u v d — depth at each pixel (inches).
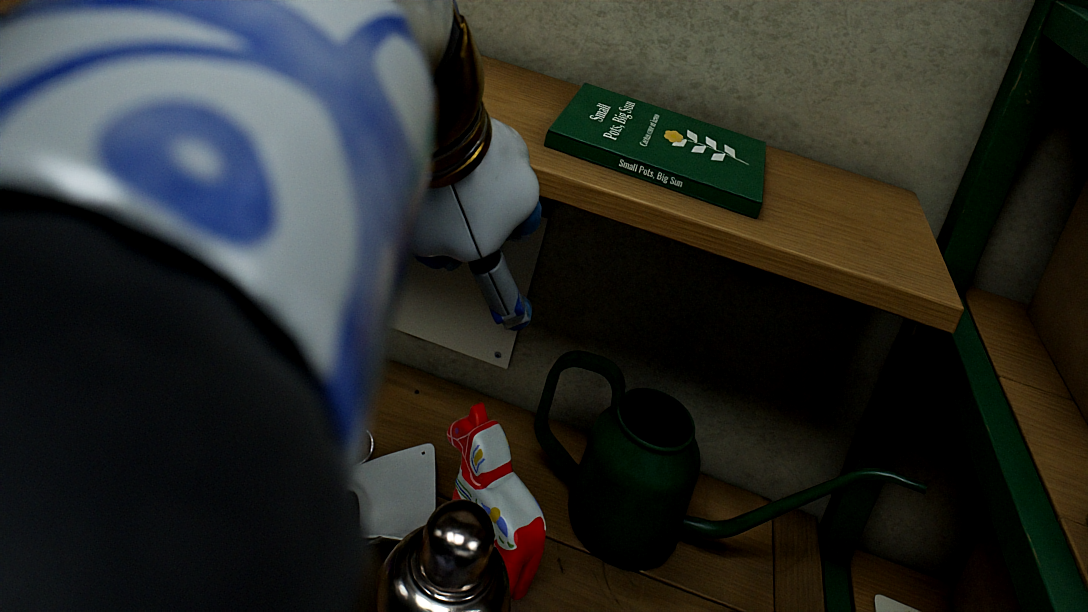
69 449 2.27
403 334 37.36
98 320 2.71
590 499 30.76
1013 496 21.57
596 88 31.45
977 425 24.55
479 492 28.15
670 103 32.84
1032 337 29.44
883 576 34.23
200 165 3.82
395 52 6.10
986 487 22.97
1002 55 30.19
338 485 3.19
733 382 34.91
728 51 31.98
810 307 33.58
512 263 35.41
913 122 31.28
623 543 30.20
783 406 34.72
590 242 34.74
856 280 24.54
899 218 28.92
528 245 35.10
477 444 28.54
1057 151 30.55
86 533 2.19
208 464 2.59
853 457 33.71
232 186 3.86
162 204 3.52
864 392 33.93
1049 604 18.71
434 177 17.10
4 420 2.27
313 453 3.08
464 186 17.66
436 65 12.86
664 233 25.33
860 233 27.02
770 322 34.03
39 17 4.62
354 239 4.45
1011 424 24.40
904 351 31.81
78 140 3.60
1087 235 28.39
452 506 21.63
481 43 33.74
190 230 3.52
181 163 3.76
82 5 4.73
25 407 2.32
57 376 2.44
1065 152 30.51
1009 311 30.80
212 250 3.53
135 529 2.29
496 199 18.05
